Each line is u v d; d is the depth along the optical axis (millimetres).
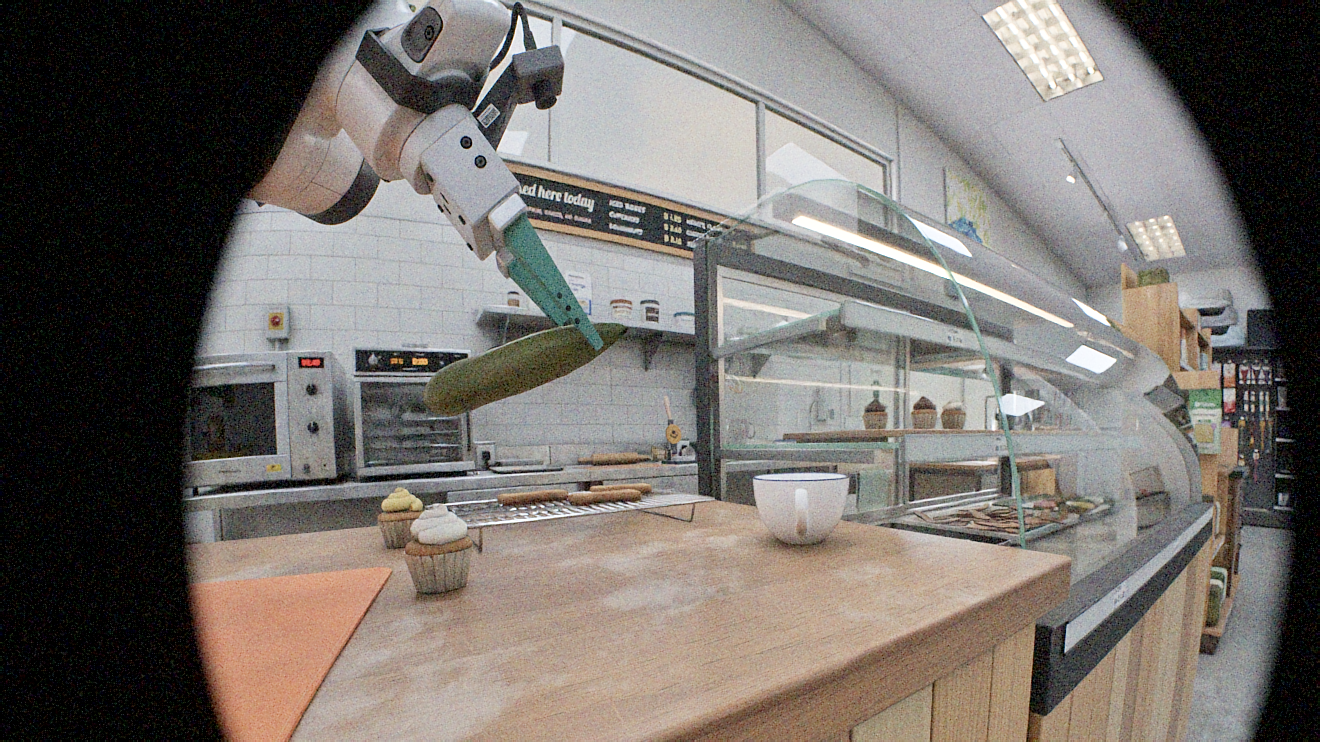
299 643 261
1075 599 565
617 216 2820
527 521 548
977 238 5176
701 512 798
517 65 311
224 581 378
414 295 2239
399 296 2200
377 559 494
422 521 375
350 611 321
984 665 400
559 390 2696
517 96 333
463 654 265
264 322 1860
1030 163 4857
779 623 308
